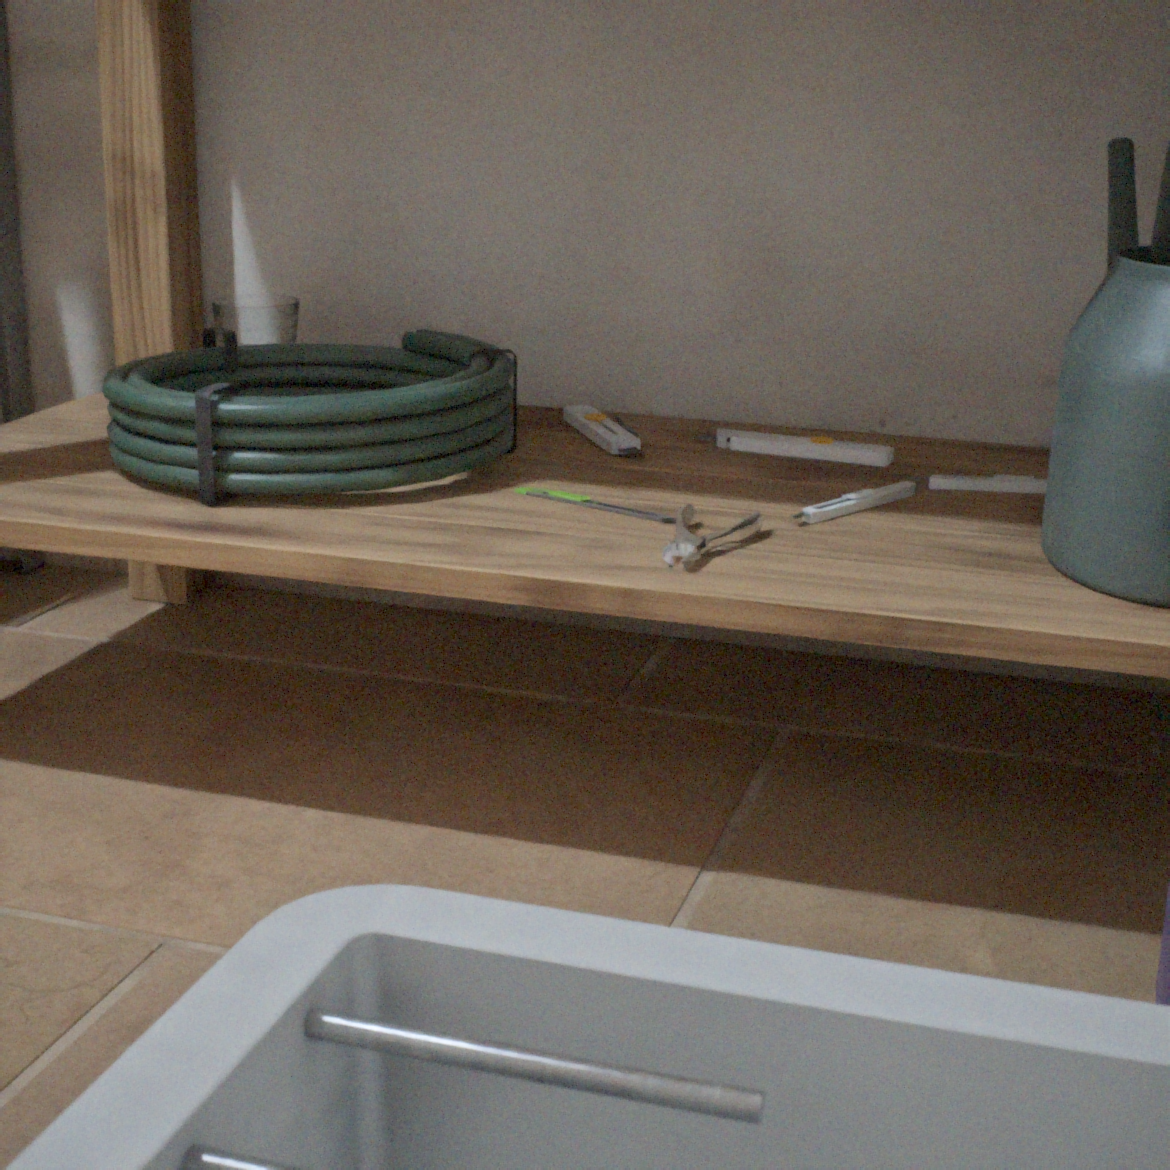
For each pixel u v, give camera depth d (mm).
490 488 1350
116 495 1313
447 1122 493
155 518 1253
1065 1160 440
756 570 1155
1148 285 1086
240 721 1478
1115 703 1549
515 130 1603
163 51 1613
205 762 1394
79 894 1179
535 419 1590
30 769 1375
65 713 1488
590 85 1571
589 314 1631
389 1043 448
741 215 1564
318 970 462
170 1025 434
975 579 1144
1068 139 1464
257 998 447
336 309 1706
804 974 463
